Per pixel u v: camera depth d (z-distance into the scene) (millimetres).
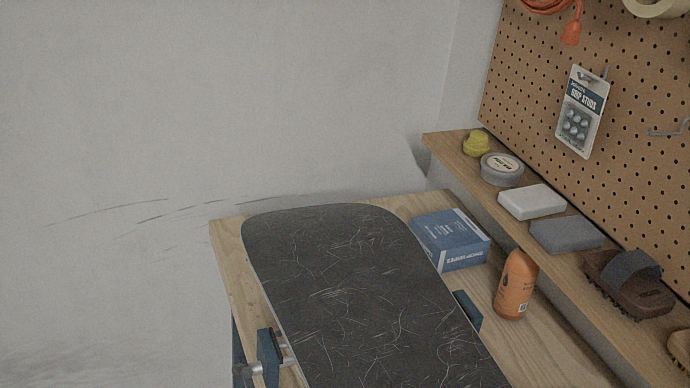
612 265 848
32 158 1206
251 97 1297
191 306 1552
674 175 846
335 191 1511
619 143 933
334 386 776
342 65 1330
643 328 826
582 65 986
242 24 1206
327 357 815
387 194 1574
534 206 1020
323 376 788
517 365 1025
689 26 796
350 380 786
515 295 1076
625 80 907
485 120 1264
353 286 938
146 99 1221
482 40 1282
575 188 1036
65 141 1210
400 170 1546
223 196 1407
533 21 1086
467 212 1401
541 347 1065
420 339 857
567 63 1018
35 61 1111
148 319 1526
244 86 1278
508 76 1173
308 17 1245
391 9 1298
